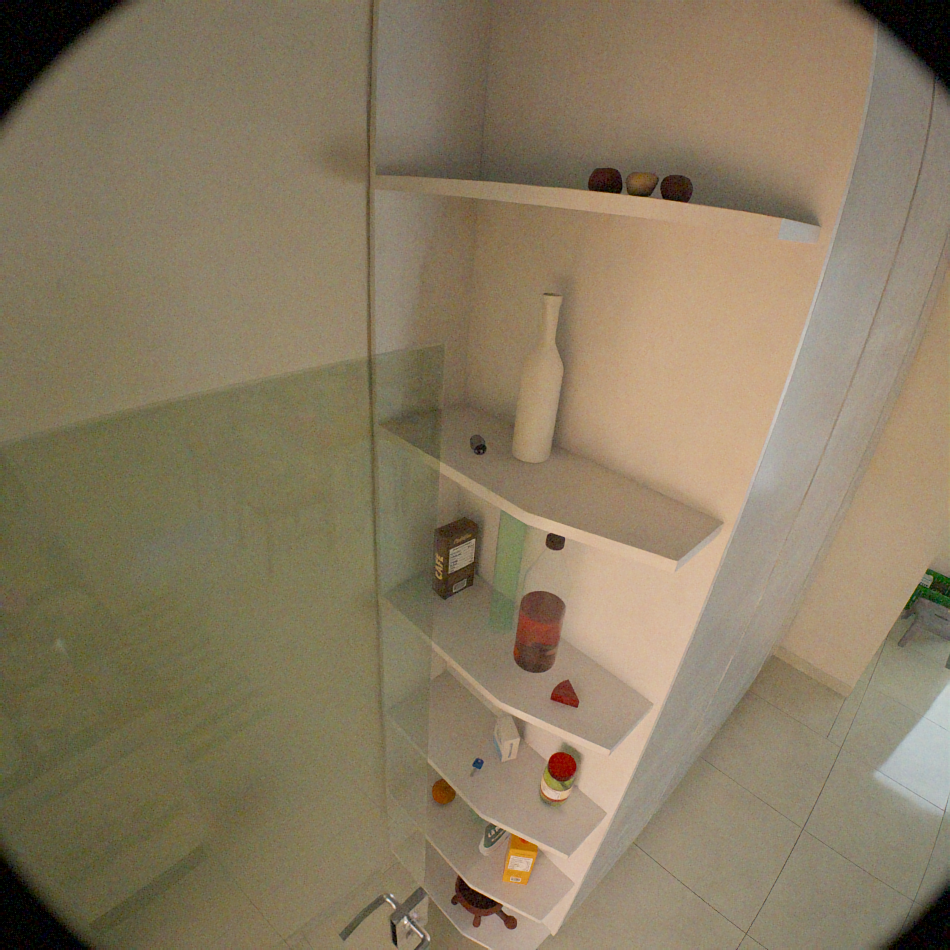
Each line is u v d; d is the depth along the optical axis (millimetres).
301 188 696
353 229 777
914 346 1860
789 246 581
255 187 654
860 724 2542
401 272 846
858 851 1955
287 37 592
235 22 544
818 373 751
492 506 1115
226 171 621
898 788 2212
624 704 949
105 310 592
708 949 1650
